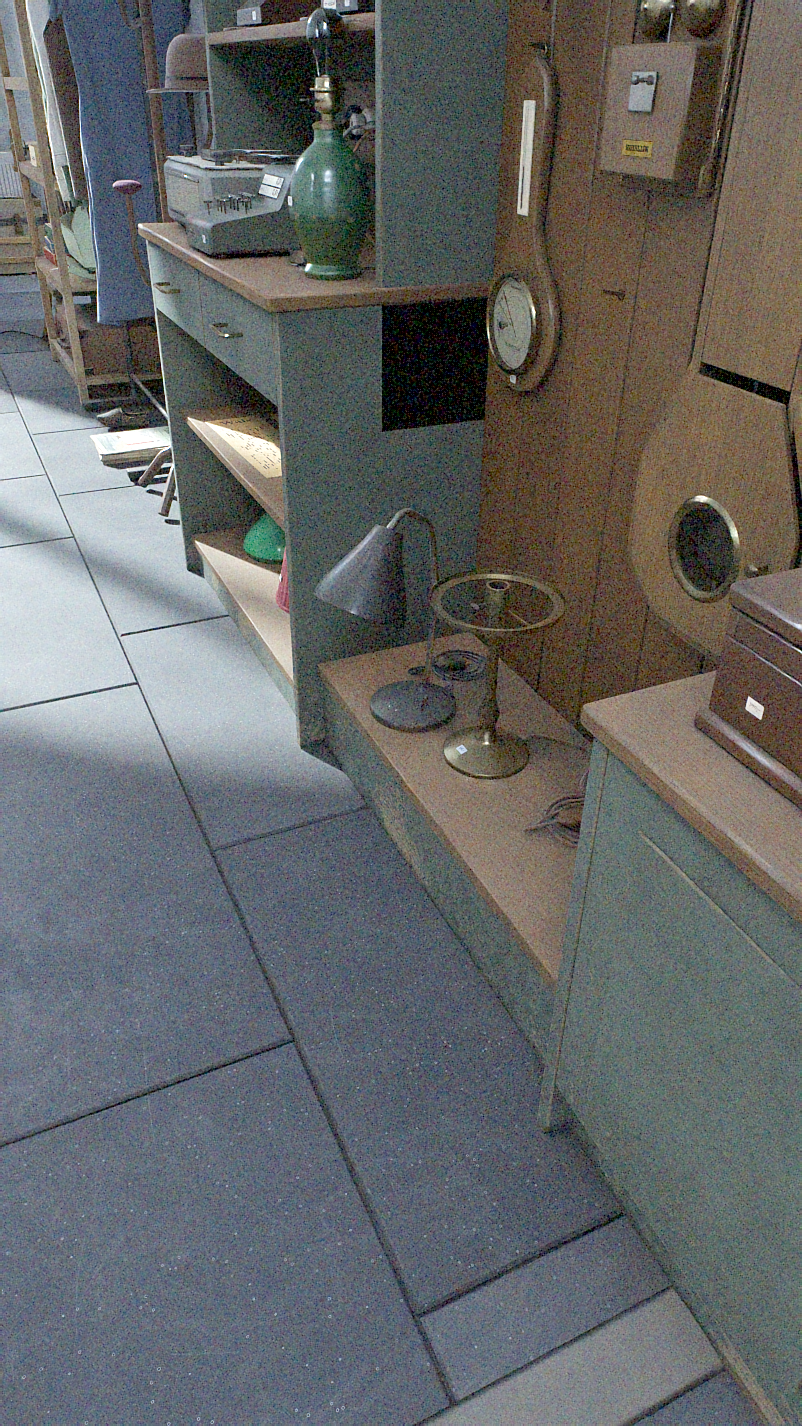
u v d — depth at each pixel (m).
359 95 1.863
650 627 1.364
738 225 0.990
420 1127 1.190
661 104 1.057
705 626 1.160
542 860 1.334
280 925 1.472
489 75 1.386
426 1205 1.107
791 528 1.003
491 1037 1.306
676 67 1.026
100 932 1.453
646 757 0.791
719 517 1.096
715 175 1.074
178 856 1.599
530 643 1.689
